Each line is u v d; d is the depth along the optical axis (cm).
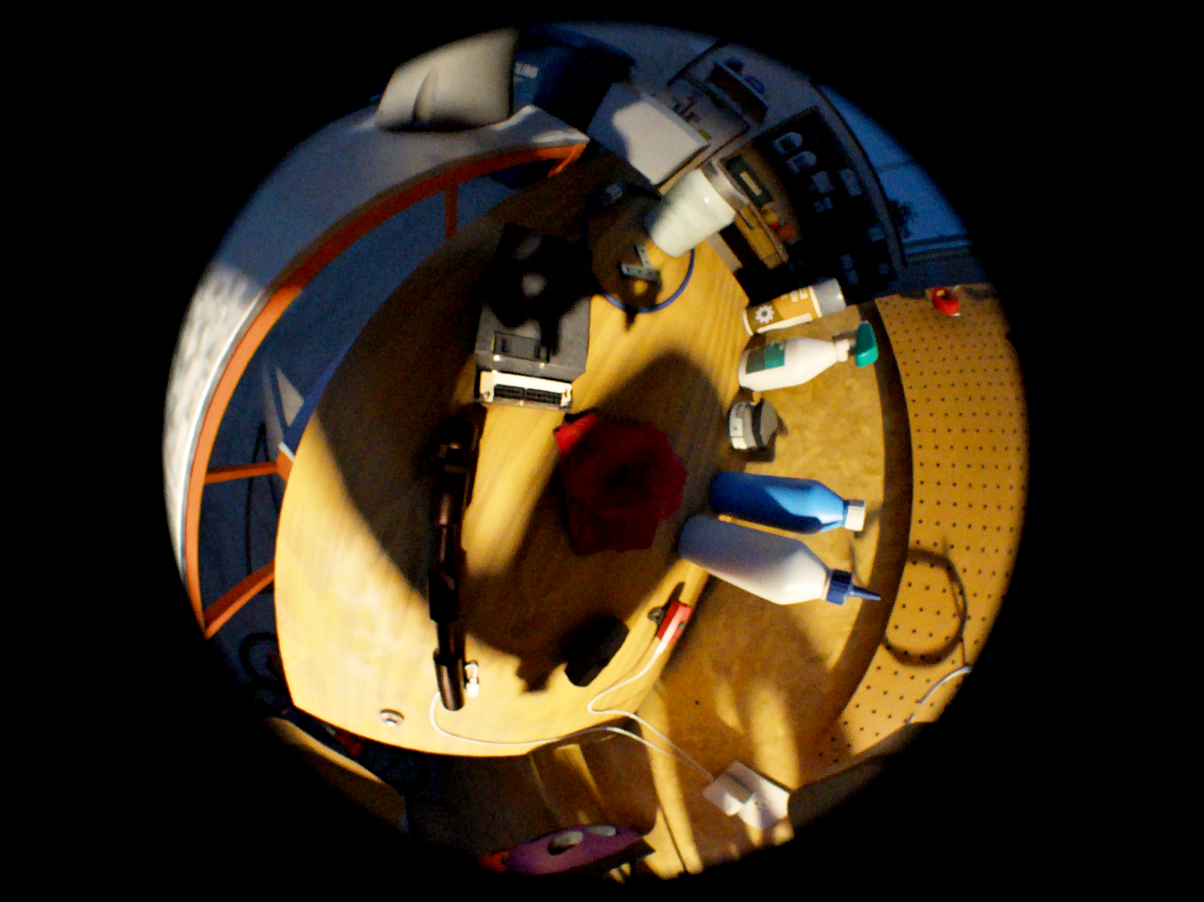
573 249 15.1
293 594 7.2
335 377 10.3
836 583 12.1
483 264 15.2
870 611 12.0
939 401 9.6
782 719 11.8
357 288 56.8
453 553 14.0
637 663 25.4
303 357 47.6
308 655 6.3
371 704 8.6
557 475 19.3
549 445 18.9
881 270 53.3
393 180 8.6
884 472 17.1
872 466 18.9
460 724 13.2
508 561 17.3
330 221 6.5
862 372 23.0
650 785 13.8
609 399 21.8
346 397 10.9
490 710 15.2
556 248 14.4
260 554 31.8
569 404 18.9
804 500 19.2
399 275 66.3
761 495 23.9
